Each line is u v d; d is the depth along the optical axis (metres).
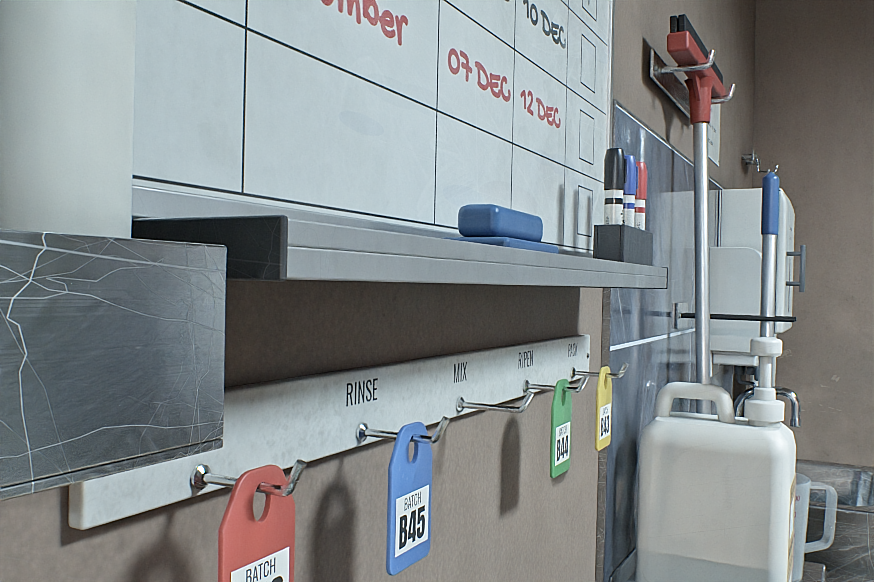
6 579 0.303
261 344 0.432
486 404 0.616
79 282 0.186
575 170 0.846
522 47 0.706
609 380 0.871
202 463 0.381
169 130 0.348
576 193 0.851
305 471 0.470
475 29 0.620
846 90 2.282
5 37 0.189
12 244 0.171
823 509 1.500
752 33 2.334
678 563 1.003
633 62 1.118
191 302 0.218
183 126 0.355
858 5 2.267
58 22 0.194
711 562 0.985
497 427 0.722
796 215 2.344
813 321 2.324
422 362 0.573
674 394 1.058
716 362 1.654
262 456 0.420
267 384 0.424
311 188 0.440
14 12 0.189
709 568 0.986
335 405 0.478
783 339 2.361
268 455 0.424
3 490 0.171
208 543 0.400
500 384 0.700
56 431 0.182
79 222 0.200
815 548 1.506
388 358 0.550
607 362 1.006
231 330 0.411
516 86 0.696
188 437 0.219
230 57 0.380
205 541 0.398
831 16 2.299
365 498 0.529
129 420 0.200
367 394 0.509
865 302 2.261
